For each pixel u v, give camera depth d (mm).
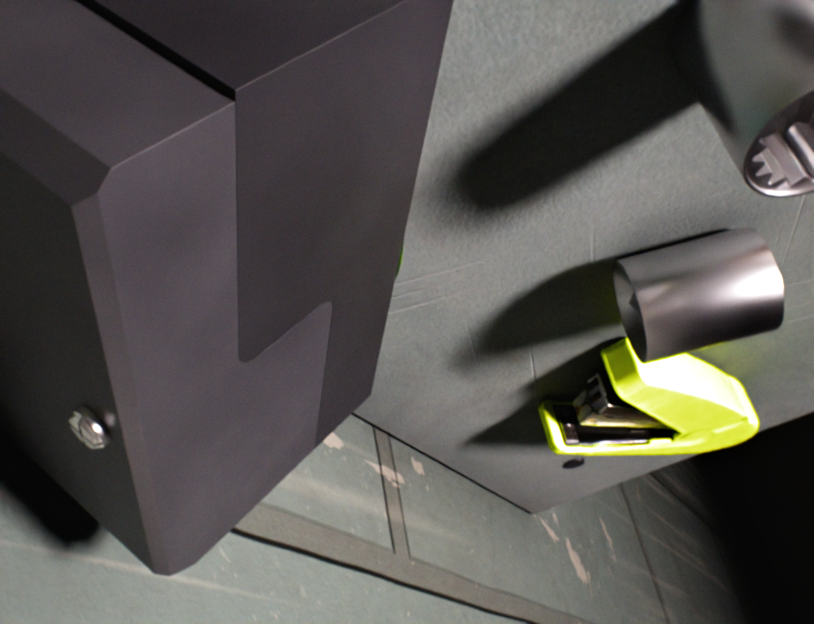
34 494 176
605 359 297
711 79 174
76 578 175
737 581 1005
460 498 374
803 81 154
